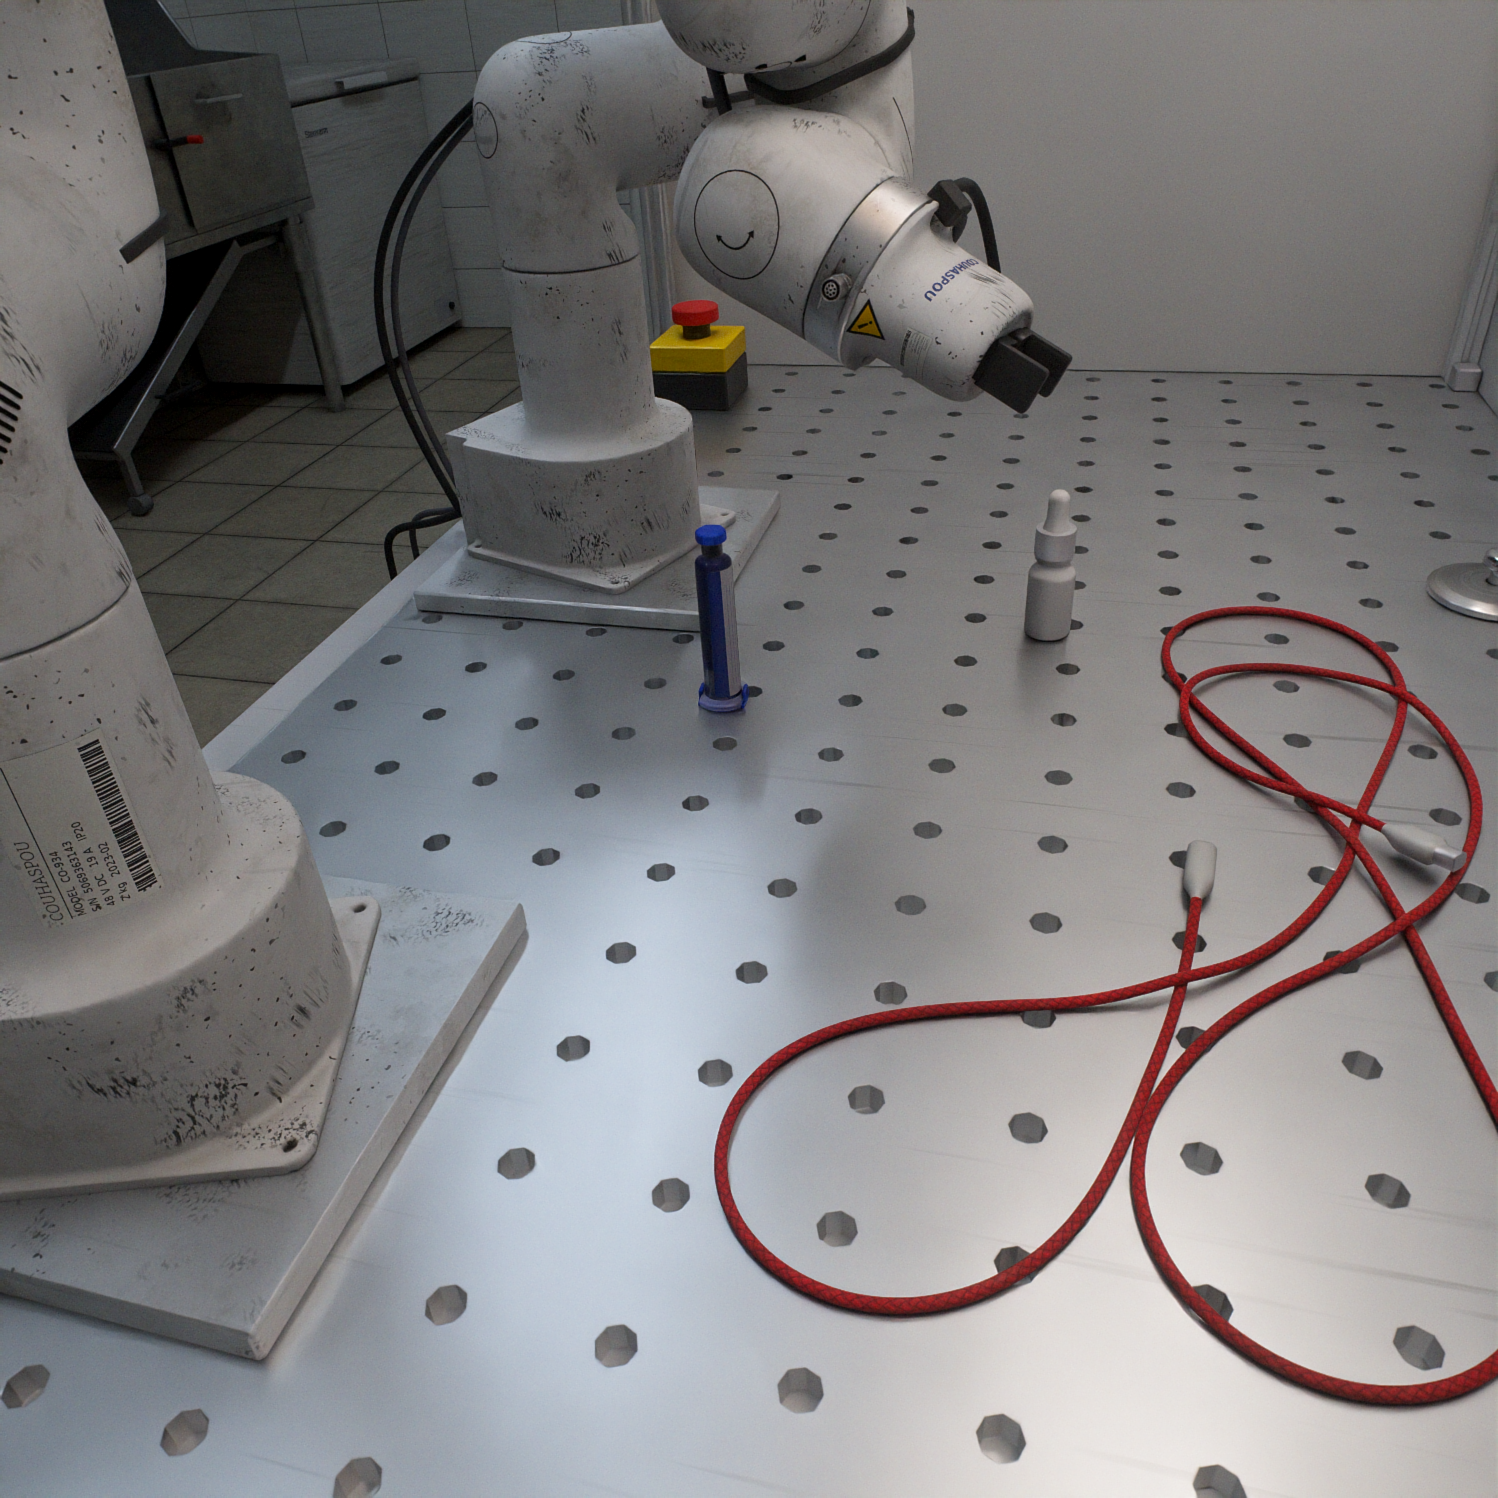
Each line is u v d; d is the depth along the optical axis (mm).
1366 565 710
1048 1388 320
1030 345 512
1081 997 429
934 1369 326
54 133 346
